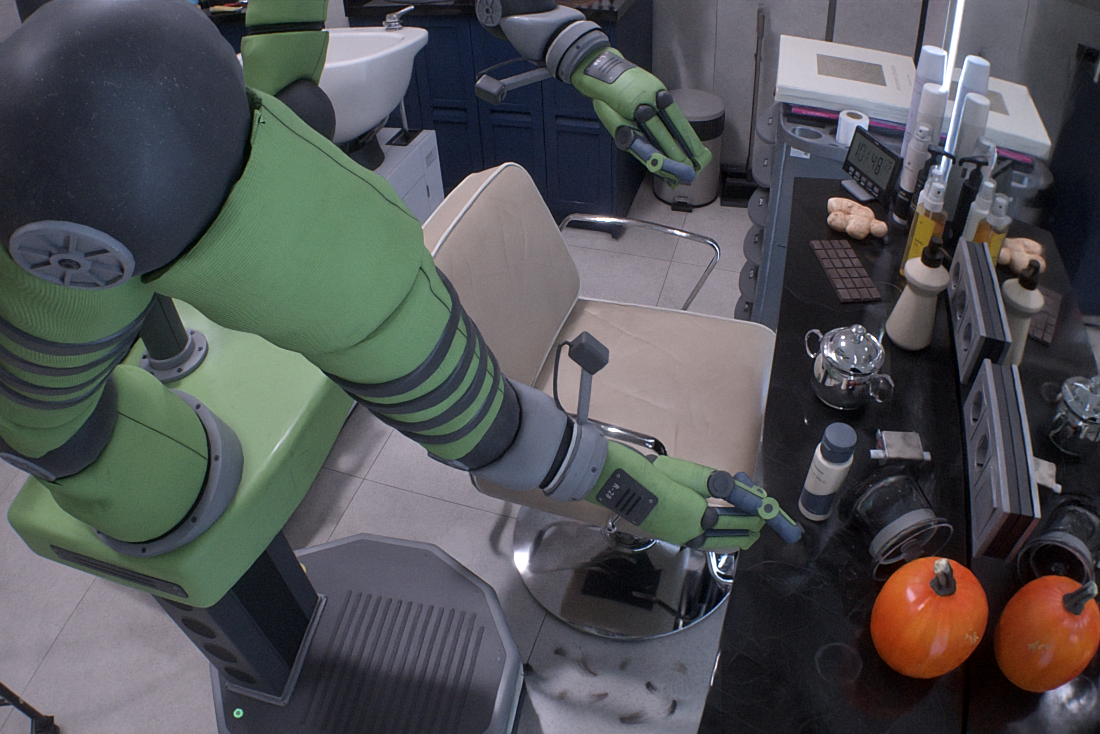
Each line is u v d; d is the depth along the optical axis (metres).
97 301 0.243
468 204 1.348
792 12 2.524
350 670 1.346
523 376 1.407
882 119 1.503
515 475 0.543
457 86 2.548
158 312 0.749
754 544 0.793
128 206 0.191
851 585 0.742
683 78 2.873
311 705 1.290
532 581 1.758
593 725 1.497
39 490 0.675
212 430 0.662
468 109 2.593
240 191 0.227
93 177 0.179
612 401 1.455
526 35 0.649
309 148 0.255
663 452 1.151
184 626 1.128
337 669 1.347
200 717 1.510
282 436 0.720
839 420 0.915
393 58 1.797
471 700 1.297
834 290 1.107
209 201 0.218
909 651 0.603
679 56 2.812
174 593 0.640
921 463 0.826
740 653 0.700
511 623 1.694
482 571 1.803
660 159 0.600
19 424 0.392
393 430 2.157
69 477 0.522
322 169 0.259
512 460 0.546
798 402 0.942
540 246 1.505
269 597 1.240
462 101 2.579
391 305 0.303
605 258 2.712
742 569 0.771
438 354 0.369
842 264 1.146
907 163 1.167
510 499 1.402
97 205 0.185
